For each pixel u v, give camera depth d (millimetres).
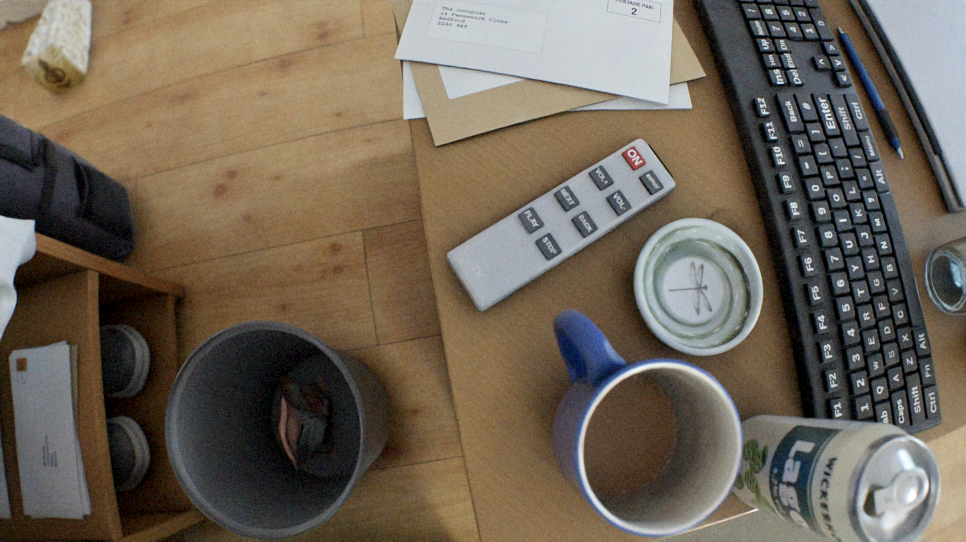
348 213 841
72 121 881
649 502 283
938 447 763
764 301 361
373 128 873
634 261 367
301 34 915
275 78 895
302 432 649
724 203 377
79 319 556
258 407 727
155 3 939
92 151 866
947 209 380
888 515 192
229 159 861
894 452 198
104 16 936
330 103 883
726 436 248
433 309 811
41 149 571
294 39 913
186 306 807
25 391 526
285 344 657
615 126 388
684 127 389
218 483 552
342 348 797
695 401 283
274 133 871
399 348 798
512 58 393
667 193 365
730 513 330
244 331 546
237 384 652
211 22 924
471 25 400
